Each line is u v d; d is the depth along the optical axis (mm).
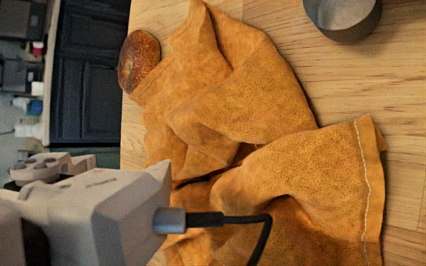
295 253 154
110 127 1766
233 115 183
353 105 160
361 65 156
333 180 143
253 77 179
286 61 192
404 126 137
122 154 433
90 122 1674
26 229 73
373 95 150
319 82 178
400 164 138
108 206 81
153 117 339
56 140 1547
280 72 181
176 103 253
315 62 180
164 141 268
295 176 151
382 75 146
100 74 1693
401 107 138
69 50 1544
